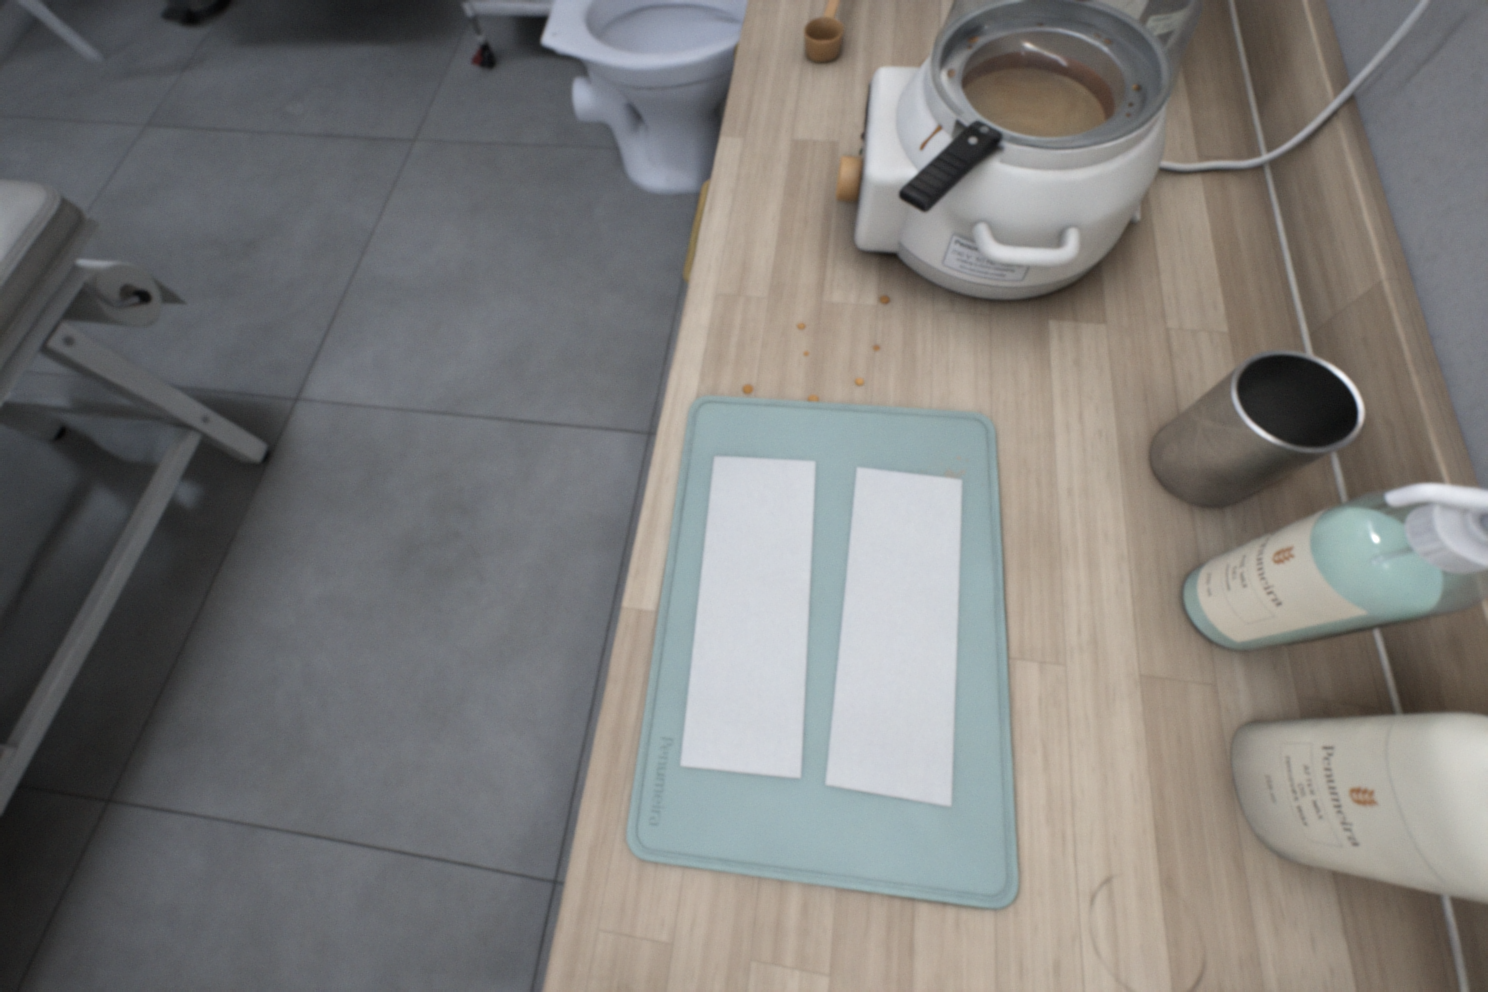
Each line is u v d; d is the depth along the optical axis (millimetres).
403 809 1193
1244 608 339
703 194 653
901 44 603
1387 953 319
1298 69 494
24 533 1481
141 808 1229
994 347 468
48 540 1469
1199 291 474
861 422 449
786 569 411
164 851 1197
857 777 362
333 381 1584
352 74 2045
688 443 453
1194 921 329
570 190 1776
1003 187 395
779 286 503
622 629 409
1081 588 397
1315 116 470
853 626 395
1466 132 378
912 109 424
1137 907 332
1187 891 334
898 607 397
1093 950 327
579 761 1203
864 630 393
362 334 1635
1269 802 326
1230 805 347
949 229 430
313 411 1554
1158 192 513
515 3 1827
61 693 1147
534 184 1796
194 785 1238
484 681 1274
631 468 1431
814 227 524
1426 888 262
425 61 2045
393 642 1318
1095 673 377
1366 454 395
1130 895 335
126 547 1228
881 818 354
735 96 592
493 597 1340
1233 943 324
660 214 1717
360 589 1368
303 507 1454
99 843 1211
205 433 1349
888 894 340
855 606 399
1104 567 401
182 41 2170
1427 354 376
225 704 1294
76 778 1260
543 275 1665
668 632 403
